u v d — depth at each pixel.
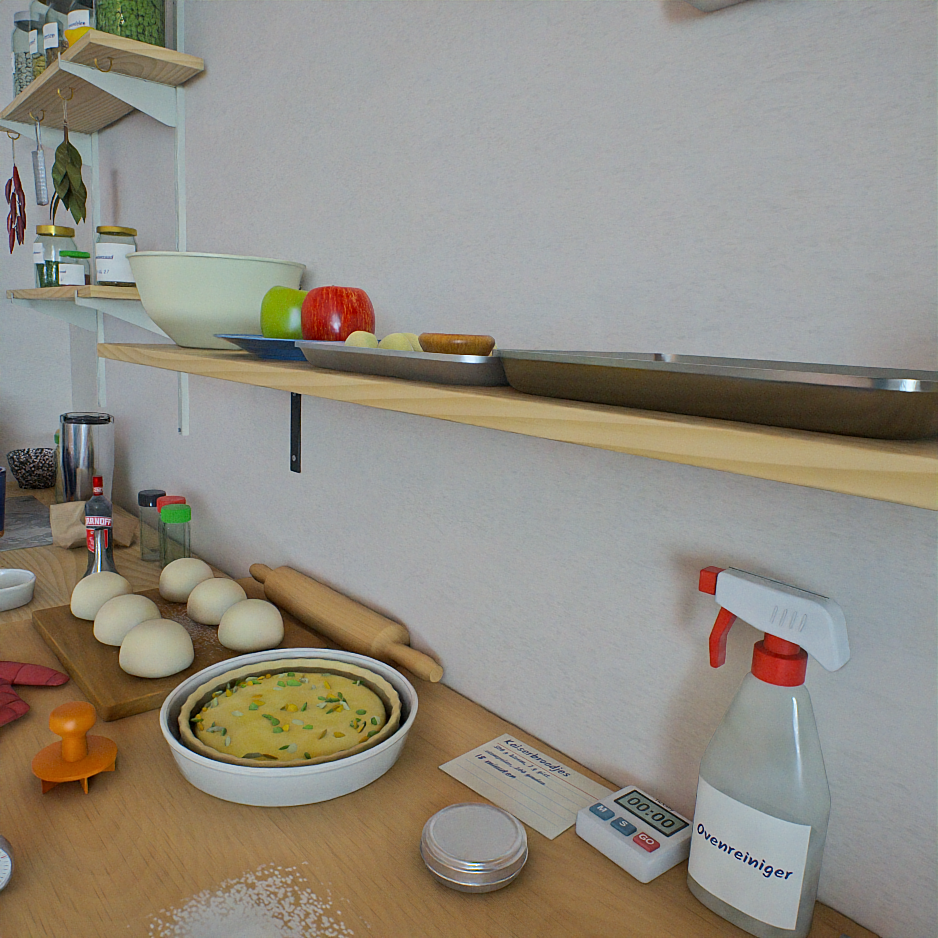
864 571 0.495
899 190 0.460
